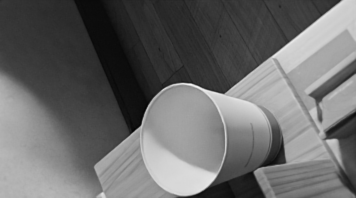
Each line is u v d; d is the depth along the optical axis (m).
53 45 1.714
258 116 0.424
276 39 1.516
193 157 0.451
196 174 0.433
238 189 0.484
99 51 1.859
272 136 0.435
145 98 1.873
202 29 1.705
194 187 0.403
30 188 1.313
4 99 1.428
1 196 1.242
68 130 1.529
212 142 0.476
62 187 1.387
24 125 1.423
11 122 1.397
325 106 0.413
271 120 0.444
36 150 1.400
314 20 1.437
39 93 1.536
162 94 0.408
